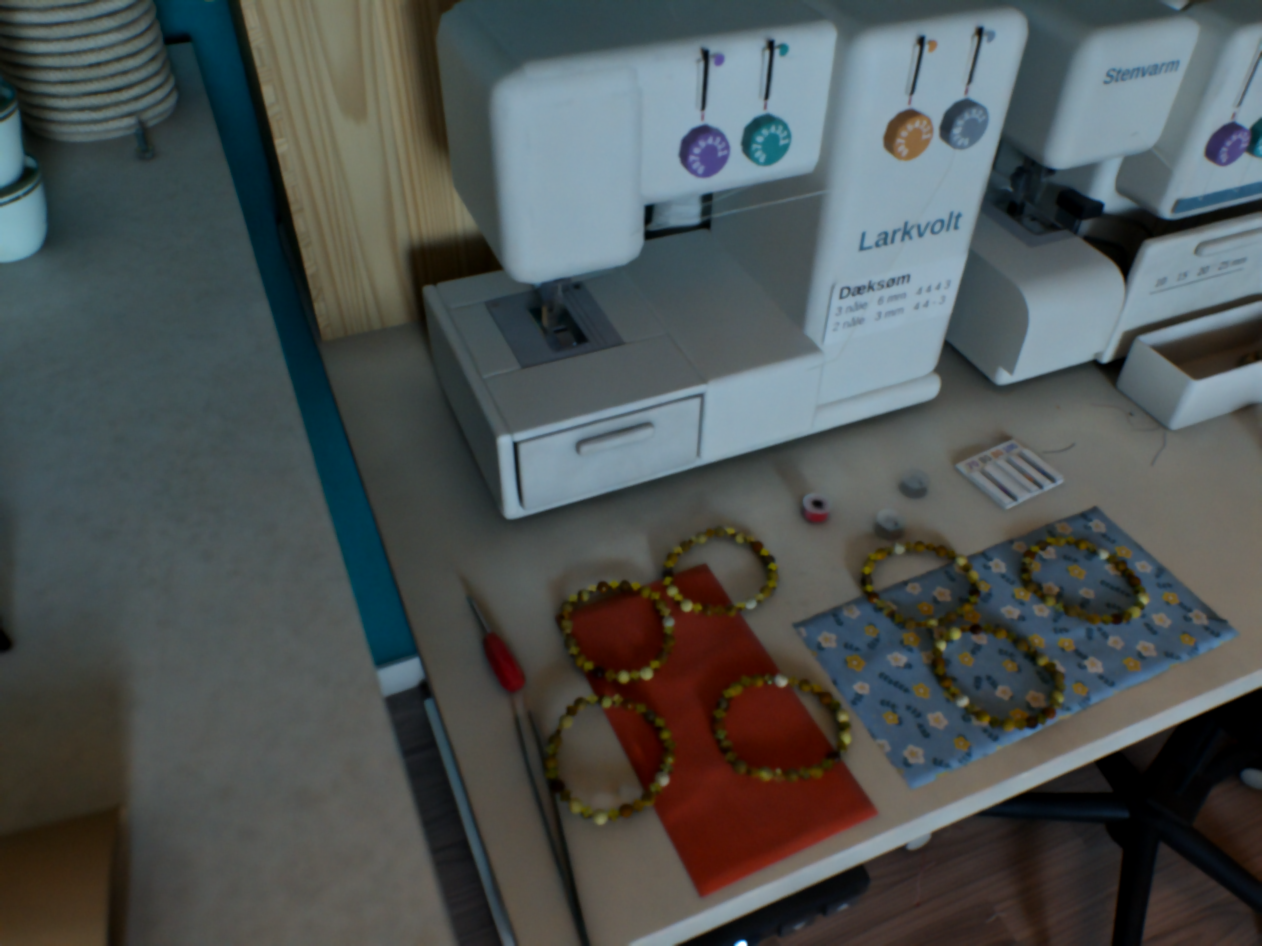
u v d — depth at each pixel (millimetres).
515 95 532
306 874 326
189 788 348
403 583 664
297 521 442
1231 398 793
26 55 666
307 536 435
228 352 531
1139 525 715
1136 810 1291
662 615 642
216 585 414
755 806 551
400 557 680
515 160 554
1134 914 1225
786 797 555
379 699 375
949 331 851
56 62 666
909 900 1354
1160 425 796
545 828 540
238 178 985
